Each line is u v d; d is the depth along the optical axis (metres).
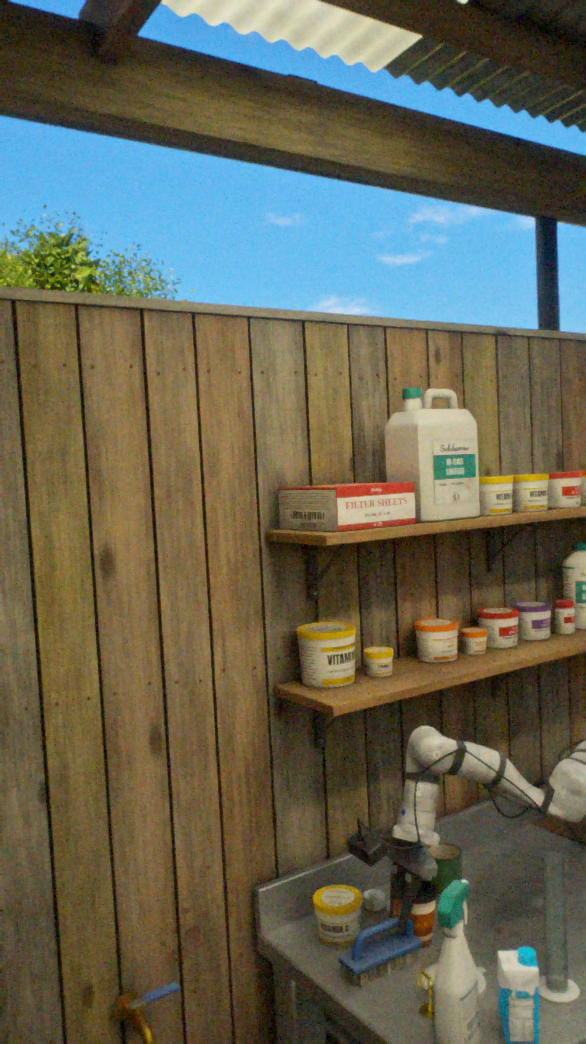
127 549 1.637
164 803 1.697
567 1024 1.467
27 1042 1.552
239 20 1.866
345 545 1.769
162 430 1.671
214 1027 1.777
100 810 1.619
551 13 1.932
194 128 1.716
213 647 1.750
